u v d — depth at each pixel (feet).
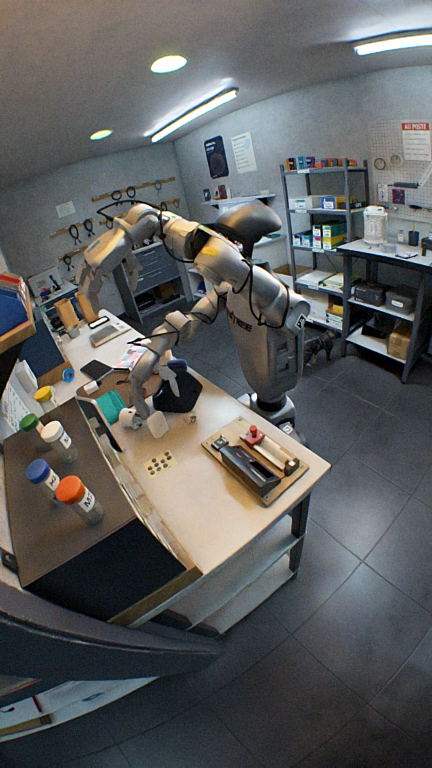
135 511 0.926
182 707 2.221
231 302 2.245
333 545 3.709
